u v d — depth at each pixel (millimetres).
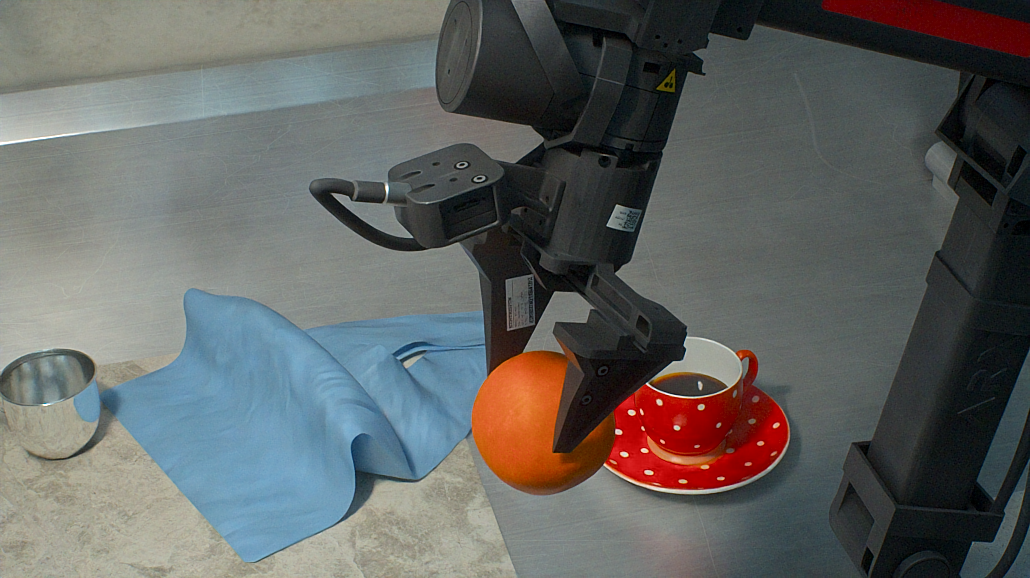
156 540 1210
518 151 1505
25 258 1441
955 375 921
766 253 1526
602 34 769
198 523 1224
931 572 977
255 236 1485
